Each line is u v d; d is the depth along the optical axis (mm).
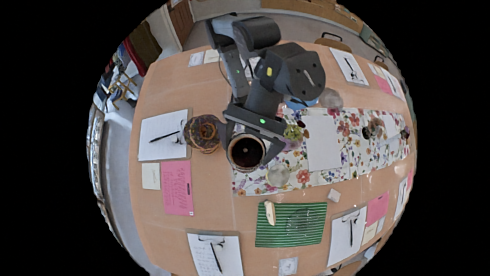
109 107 1661
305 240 561
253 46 201
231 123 298
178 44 1630
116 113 1608
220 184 634
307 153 653
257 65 254
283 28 1913
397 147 649
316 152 653
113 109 1636
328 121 688
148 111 727
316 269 509
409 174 589
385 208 561
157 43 1293
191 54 819
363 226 549
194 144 479
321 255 534
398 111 726
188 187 629
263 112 254
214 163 655
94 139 1256
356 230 548
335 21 1915
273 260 542
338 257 512
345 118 699
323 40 866
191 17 1836
